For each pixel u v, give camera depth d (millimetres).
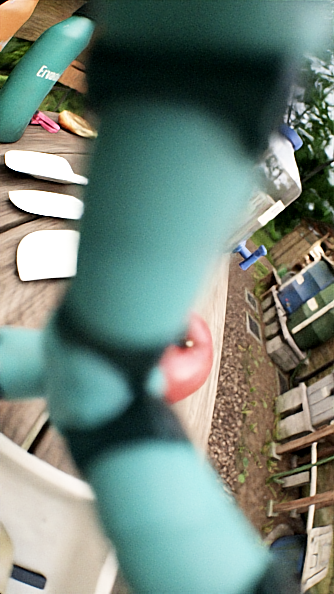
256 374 2080
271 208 398
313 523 979
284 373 2640
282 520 1008
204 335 127
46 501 60
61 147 278
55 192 207
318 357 2552
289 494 1265
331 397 1554
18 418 82
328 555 494
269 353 2552
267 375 2243
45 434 88
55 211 175
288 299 2980
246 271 4168
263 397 1918
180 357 109
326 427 1271
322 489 1211
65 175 206
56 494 64
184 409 168
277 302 3017
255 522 894
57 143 276
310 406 1678
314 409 1617
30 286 132
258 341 2585
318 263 2809
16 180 169
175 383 105
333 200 14895
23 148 203
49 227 175
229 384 1664
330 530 723
